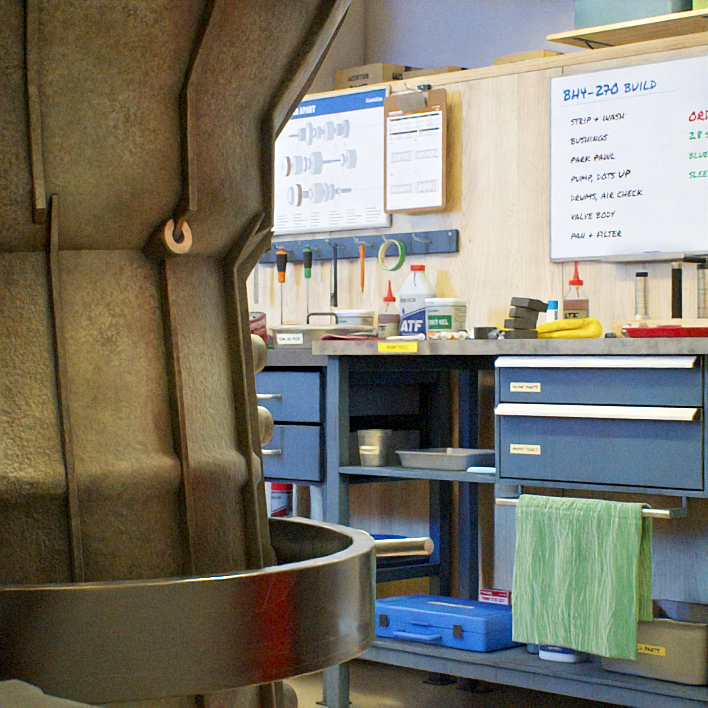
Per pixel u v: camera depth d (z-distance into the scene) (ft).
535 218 14.271
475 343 12.243
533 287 14.285
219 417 2.733
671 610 12.235
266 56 2.741
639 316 12.700
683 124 13.175
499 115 14.550
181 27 2.566
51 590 2.317
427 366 14.108
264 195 2.828
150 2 2.514
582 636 11.343
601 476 11.545
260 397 14.182
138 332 2.613
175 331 2.637
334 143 15.918
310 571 2.561
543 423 11.899
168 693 2.381
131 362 2.599
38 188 2.475
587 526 11.316
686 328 11.130
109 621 2.342
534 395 11.956
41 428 2.526
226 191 2.697
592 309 13.851
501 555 14.530
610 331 13.723
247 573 2.466
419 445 14.794
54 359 2.542
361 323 15.167
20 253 2.546
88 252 2.583
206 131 2.663
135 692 2.358
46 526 2.512
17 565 2.499
